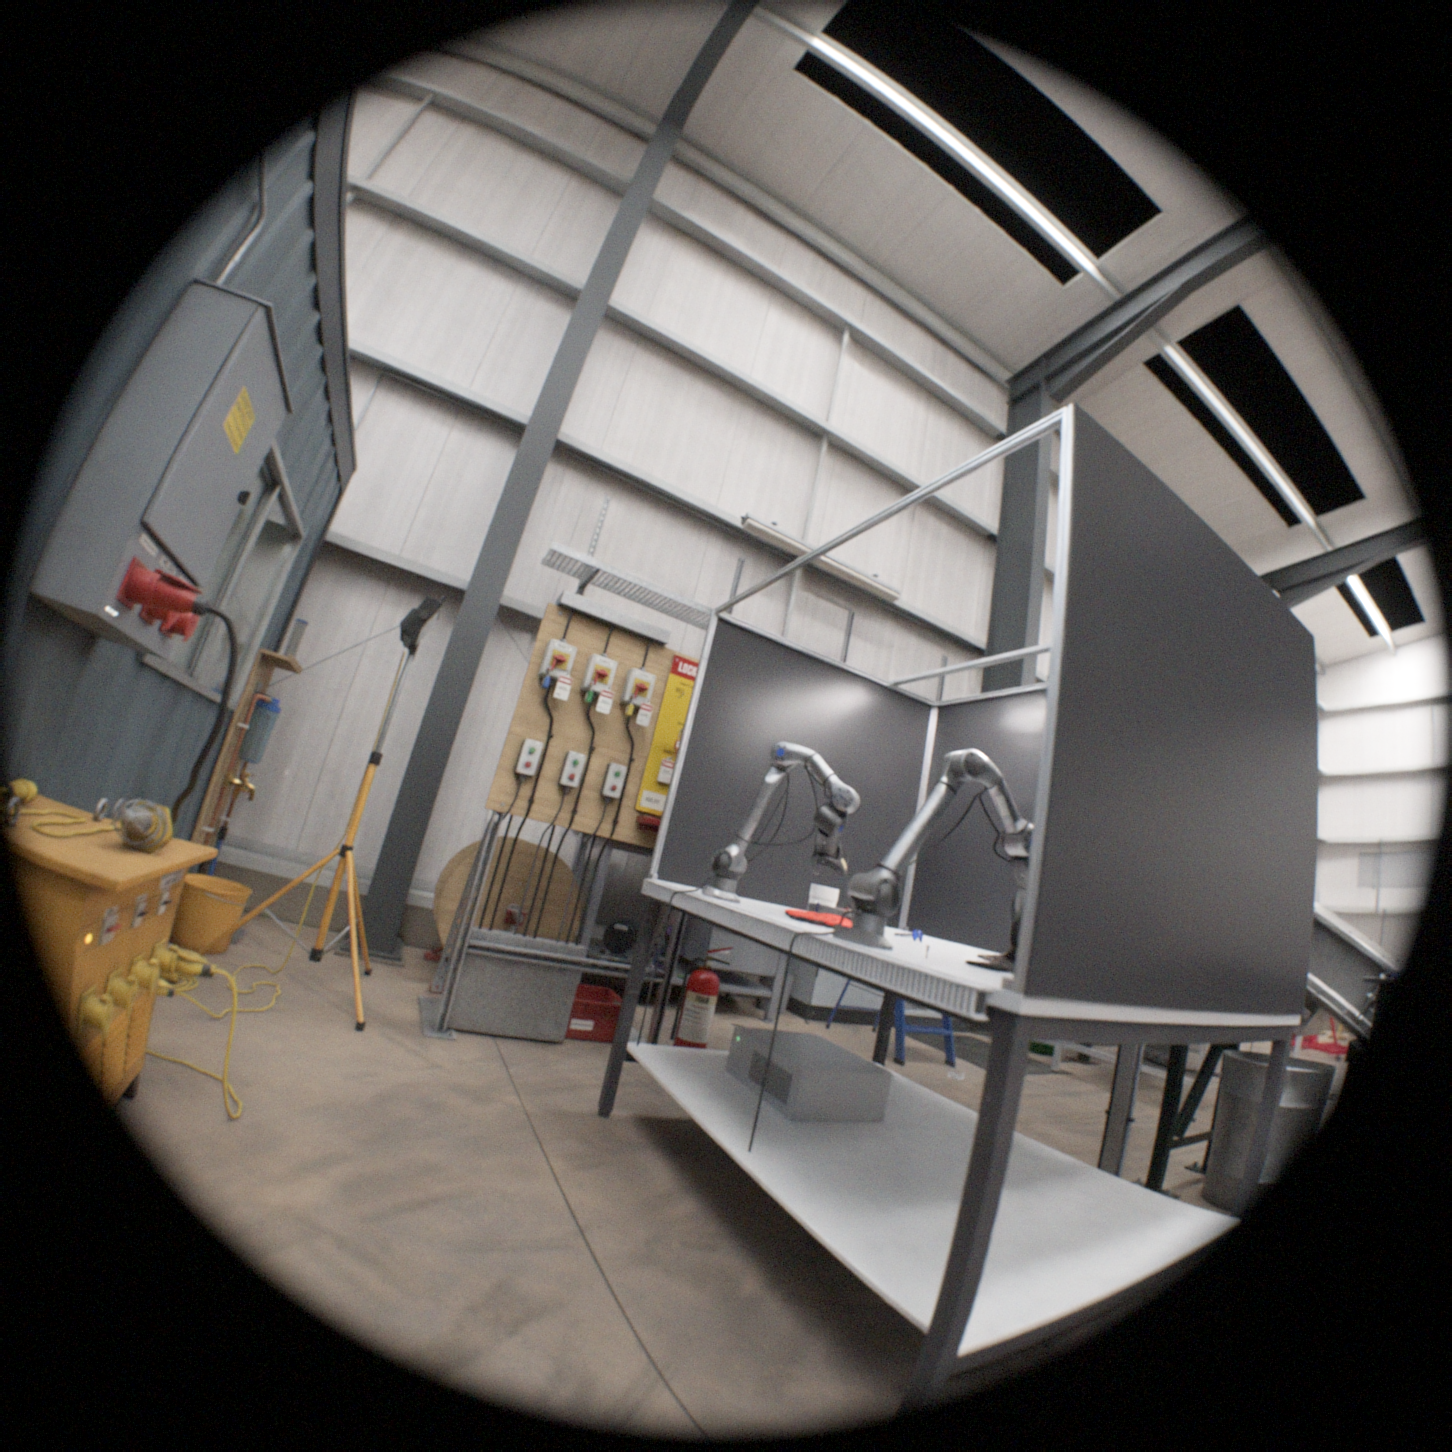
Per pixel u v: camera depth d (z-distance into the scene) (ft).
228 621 3.981
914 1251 3.350
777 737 7.870
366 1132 4.622
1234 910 3.706
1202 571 3.968
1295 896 4.240
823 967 3.990
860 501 18.924
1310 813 4.524
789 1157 4.457
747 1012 12.924
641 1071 7.892
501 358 14.250
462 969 7.729
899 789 8.688
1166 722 3.491
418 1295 2.963
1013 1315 2.717
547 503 14.404
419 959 10.738
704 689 7.476
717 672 7.584
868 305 20.272
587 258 15.591
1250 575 4.390
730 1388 2.777
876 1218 3.712
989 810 7.771
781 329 18.332
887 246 19.317
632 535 15.307
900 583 19.293
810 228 18.937
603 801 8.615
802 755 5.840
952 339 21.482
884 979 3.348
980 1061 12.384
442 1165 4.482
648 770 8.922
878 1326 3.554
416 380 13.156
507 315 14.422
